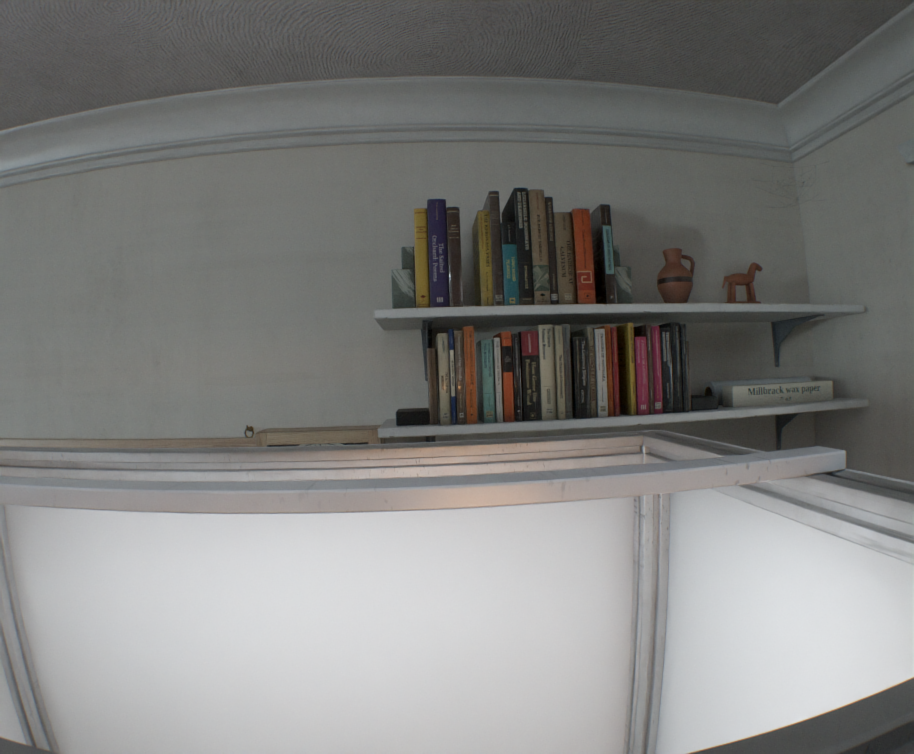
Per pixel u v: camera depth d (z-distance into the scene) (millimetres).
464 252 1348
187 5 849
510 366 1108
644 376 1120
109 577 686
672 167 1394
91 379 1271
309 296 1318
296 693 700
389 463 685
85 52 916
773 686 432
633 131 1357
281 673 699
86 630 681
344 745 702
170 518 695
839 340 1298
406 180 1341
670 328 1137
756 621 476
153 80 1090
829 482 336
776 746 92
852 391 1251
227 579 698
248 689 696
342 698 704
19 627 658
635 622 717
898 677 278
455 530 719
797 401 1193
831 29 910
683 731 610
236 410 1300
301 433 1209
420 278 1098
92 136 1233
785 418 1367
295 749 697
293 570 704
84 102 1116
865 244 1167
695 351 1387
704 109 1327
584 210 1117
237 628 697
